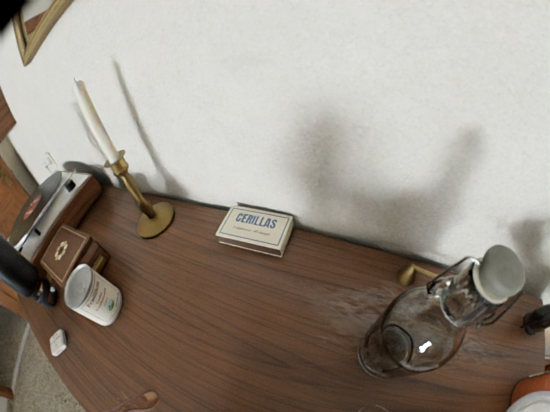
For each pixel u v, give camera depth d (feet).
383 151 0.754
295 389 0.844
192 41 0.531
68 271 0.856
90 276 0.822
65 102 0.810
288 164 0.948
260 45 0.533
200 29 0.488
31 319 0.886
